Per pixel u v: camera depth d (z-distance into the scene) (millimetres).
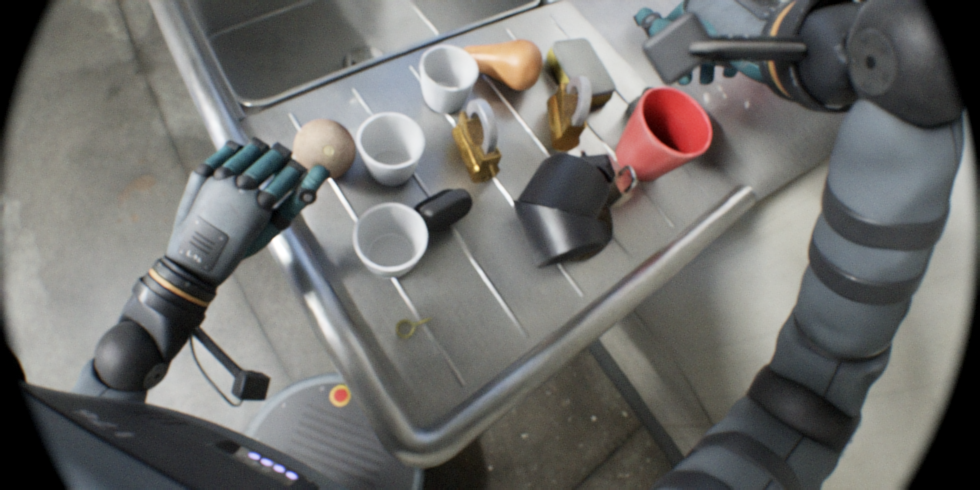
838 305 214
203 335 354
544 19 703
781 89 224
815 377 246
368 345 448
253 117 523
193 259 346
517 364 459
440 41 643
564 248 437
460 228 522
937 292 486
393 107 572
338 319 432
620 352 1274
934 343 511
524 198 459
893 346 574
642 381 1248
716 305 862
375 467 975
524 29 683
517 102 619
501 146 583
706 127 549
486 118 475
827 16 180
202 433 226
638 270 534
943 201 160
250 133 514
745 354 854
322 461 956
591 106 646
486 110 478
